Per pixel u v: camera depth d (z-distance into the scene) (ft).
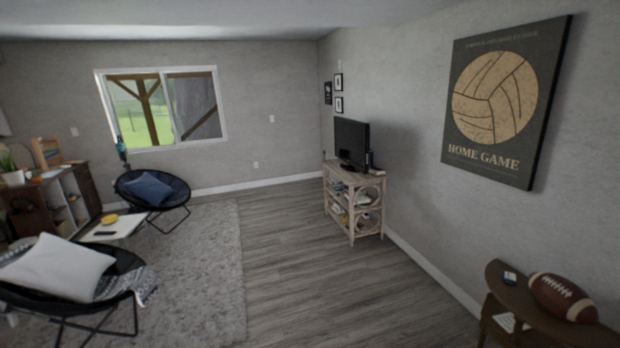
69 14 4.597
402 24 6.844
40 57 10.103
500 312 4.783
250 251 8.695
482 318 4.795
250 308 6.436
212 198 13.171
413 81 6.758
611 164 3.381
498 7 4.450
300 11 5.234
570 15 3.509
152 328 5.987
